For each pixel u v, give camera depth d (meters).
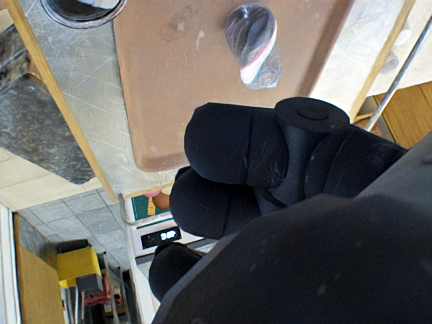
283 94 0.659
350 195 0.100
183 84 0.558
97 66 0.480
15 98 1.392
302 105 0.120
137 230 1.959
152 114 0.598
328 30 0.533
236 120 0.115
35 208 2.978
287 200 0.120
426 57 0.900
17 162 2.370
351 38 0.580
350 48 0.603
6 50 1.465
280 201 0.134
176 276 0.142
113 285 4.935
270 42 0.499
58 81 0.479
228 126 0.114
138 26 0.440
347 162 0.101
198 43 0.495
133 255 2.573
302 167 0.113
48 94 1.436
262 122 0.114
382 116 2.375
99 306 5.571
